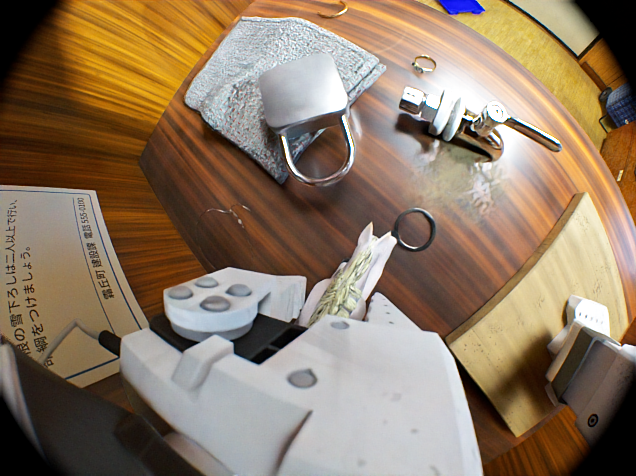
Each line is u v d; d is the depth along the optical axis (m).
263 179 0.194
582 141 0.093
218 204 0.212
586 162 0.095
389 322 0.066
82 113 0.142
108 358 0.085
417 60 0.143
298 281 0.110
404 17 0.139
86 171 0.167
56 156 0.133
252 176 0.197
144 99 0.204
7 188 0.063
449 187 0.146
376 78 0.154
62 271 0.091
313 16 0.167
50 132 0.116
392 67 0.151
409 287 0.161
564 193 0.109
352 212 0.171
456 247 0.148
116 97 0.168
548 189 0.116
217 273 0.064
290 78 0.138
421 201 0.154
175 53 0.187
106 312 0.105
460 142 0.140
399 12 0.140
